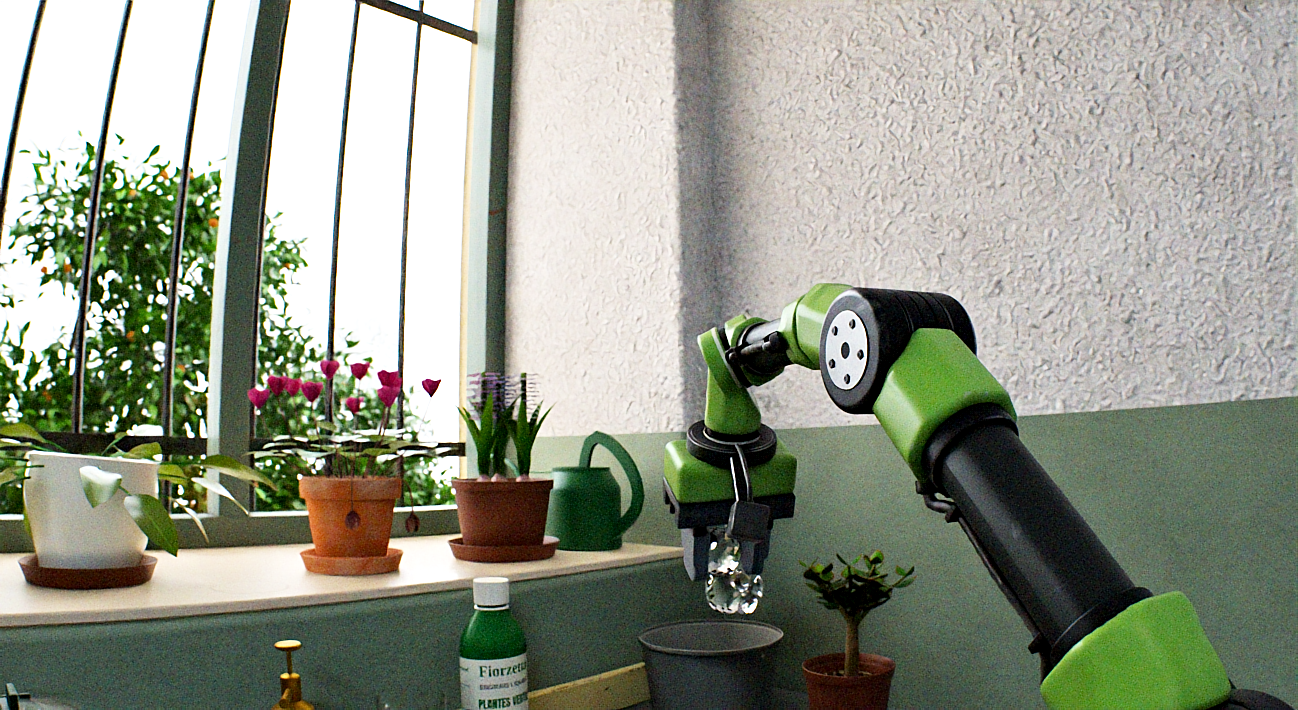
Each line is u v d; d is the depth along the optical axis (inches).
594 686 37.23
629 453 48.55
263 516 43.42
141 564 30.69
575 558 40.99
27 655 20.76
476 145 59.60
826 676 31.76
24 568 25.52
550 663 36.92
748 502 20.89
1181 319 30.93
